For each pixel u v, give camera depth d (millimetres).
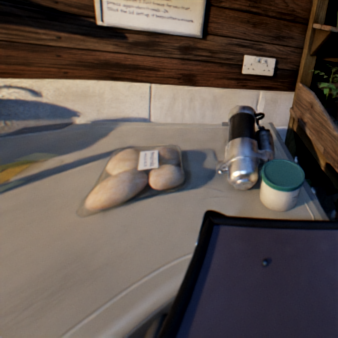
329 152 775
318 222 302
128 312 382
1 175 596
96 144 672
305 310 218
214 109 1014
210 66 958
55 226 481
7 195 551
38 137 703
